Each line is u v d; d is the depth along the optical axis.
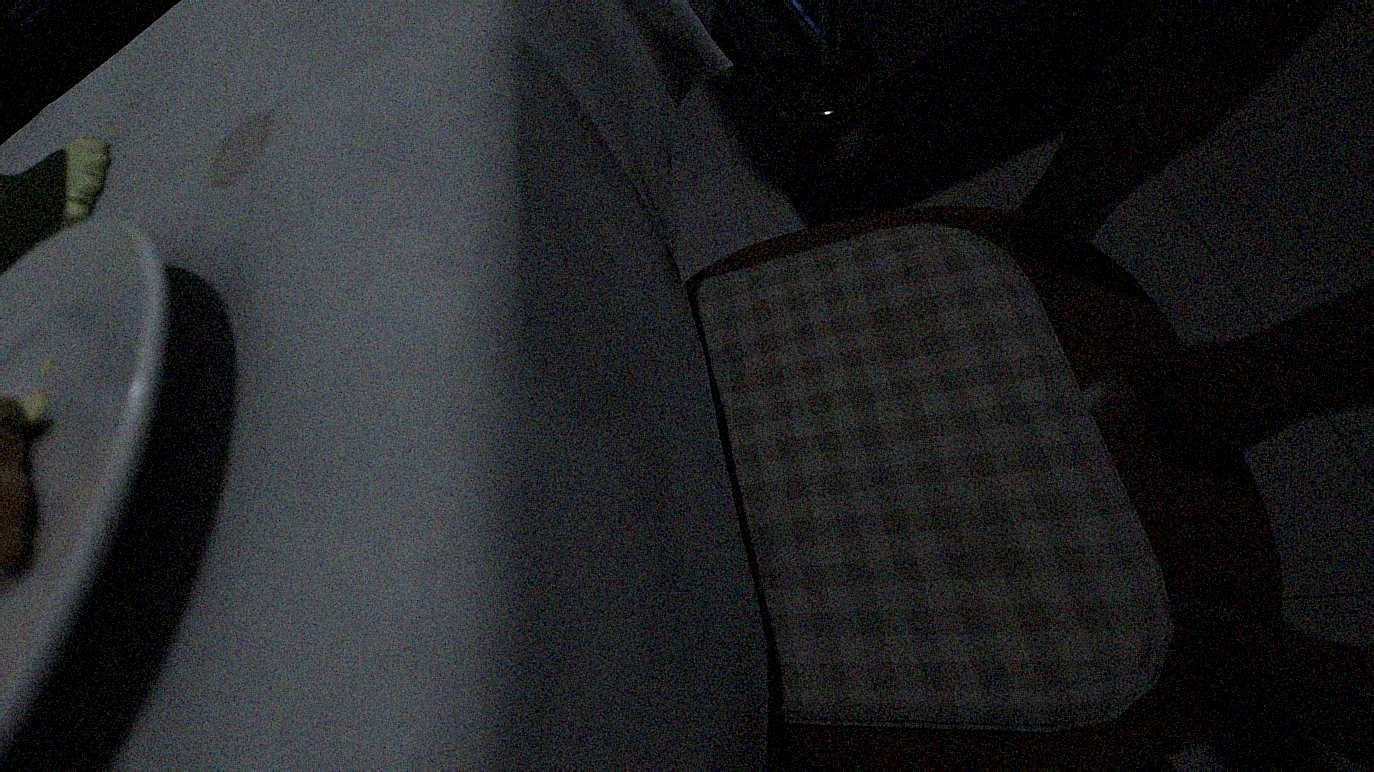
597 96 0.221
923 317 0.322
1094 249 0.318
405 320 0.107
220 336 0.137
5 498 0.122
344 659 0.084
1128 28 0.795
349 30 0.171
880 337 0.330
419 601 0.083
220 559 0.105
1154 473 0.270
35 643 0.085
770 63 0.688
